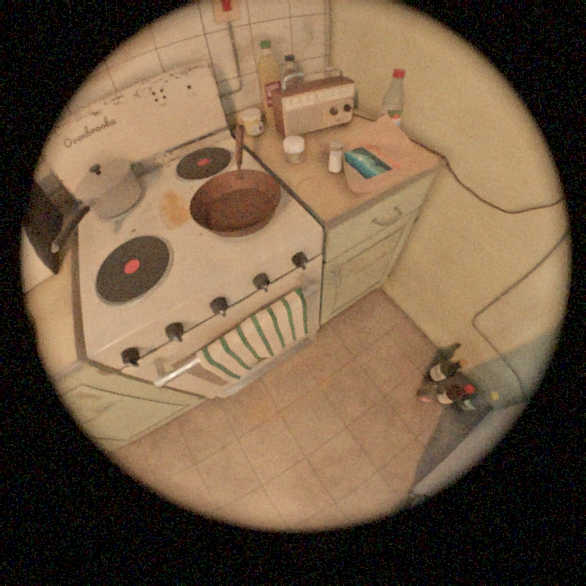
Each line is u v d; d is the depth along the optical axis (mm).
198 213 551
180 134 718
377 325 1311
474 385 1071
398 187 640
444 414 1027
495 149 564
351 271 924
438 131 683
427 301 1123
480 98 528
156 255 519
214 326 567
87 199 543
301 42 784
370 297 1410
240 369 682
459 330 1013
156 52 584
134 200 626
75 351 411
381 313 1349
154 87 594
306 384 1162
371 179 643
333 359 1223
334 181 649
